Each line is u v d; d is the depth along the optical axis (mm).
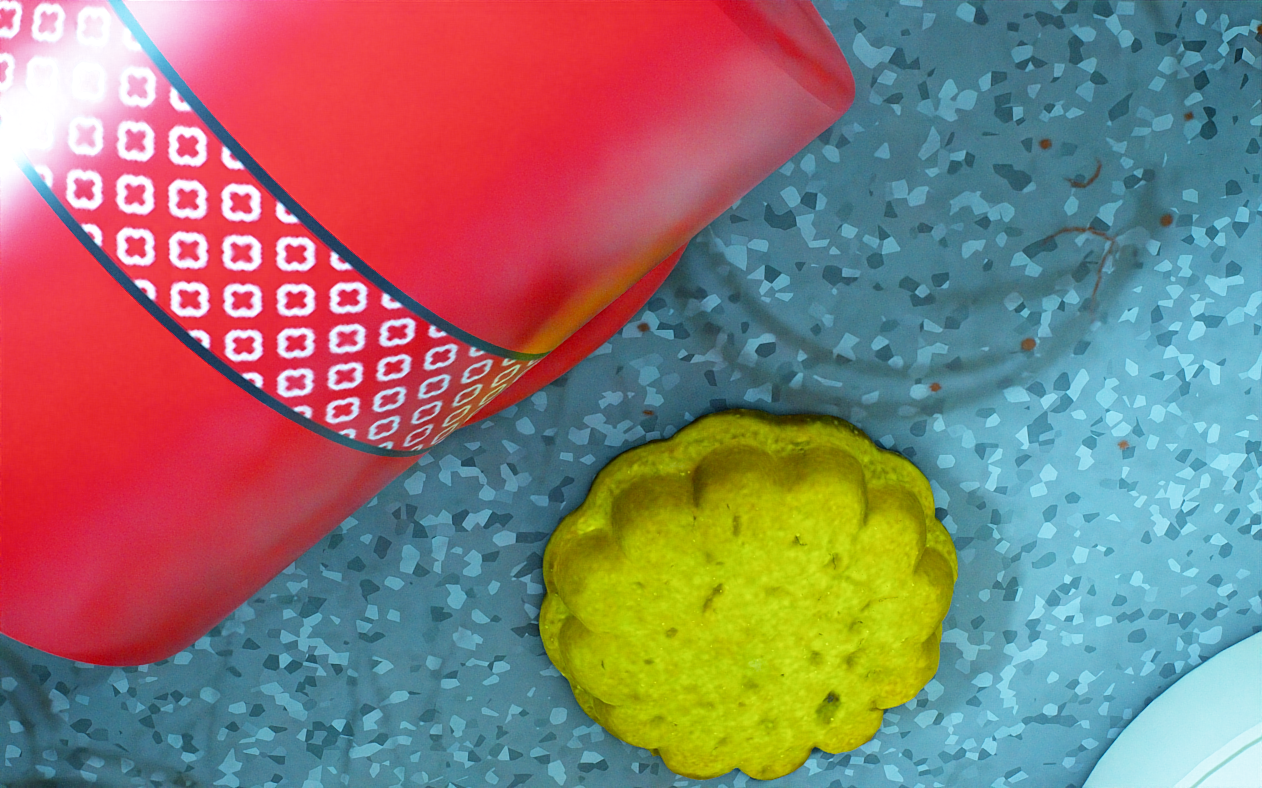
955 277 286
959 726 325
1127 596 317
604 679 297
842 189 278
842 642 296
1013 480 304
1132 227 286
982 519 306
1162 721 321
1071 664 322
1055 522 308
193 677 305
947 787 331
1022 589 314
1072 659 321
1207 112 278
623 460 291
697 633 293
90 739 308
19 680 302
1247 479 309
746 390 291
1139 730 324
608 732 318
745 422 290
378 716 312
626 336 285
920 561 298
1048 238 285
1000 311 290
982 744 328
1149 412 301
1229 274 291
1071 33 271
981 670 320
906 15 267
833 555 290
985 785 332
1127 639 321
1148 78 275
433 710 312
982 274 287
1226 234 288
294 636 303
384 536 296
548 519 298
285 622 302
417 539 297
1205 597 319
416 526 296
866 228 281
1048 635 319
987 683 322
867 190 279
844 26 267
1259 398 302
